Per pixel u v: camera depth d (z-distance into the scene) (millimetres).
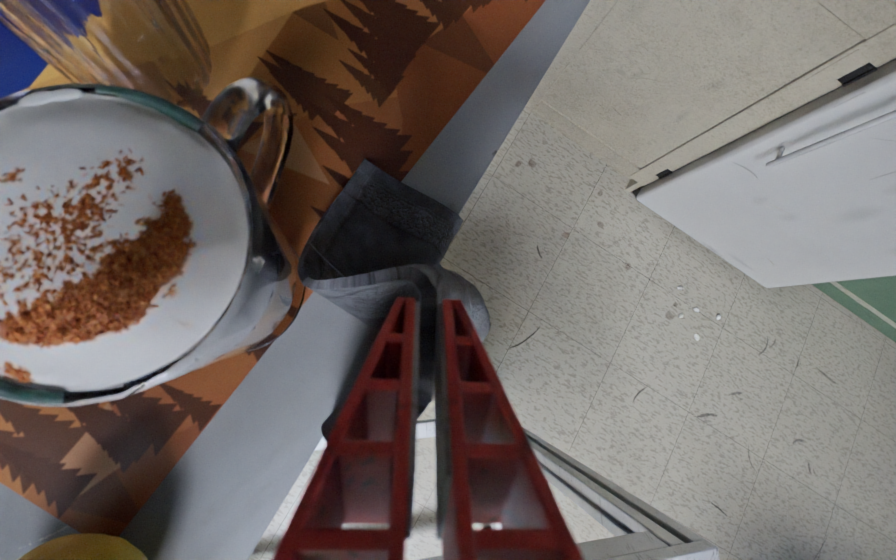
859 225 977
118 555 165
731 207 1145
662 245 1388
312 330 224
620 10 855
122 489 197
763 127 929
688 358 1349
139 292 94
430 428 1022
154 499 200
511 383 1222
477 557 51
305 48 244
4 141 93
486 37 269
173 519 200
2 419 192
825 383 1440
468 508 54
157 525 199
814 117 813
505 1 276
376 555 50
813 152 878
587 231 1340
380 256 228
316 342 224
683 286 1382
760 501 1329
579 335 1285
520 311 1258
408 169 246
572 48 987
